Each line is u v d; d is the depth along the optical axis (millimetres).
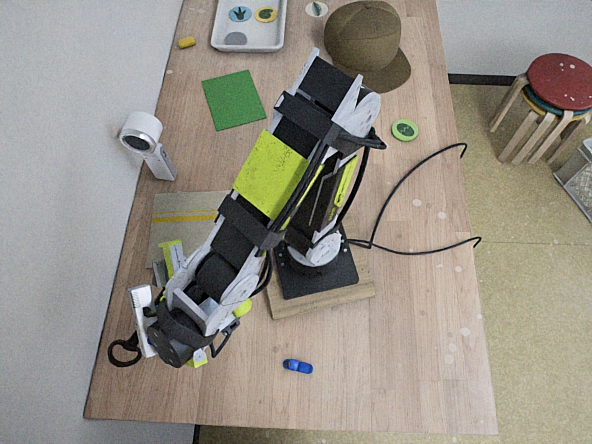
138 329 545
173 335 480
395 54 1063
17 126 538
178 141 963
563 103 1635
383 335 775
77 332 697
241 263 479
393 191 898
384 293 809
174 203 888
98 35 731
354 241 829
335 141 421
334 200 571
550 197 1929
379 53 1000
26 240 563
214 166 933
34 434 589
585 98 1647
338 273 790
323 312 793
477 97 2186
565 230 1857
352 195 623
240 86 1029
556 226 1865
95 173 740
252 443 1497
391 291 810
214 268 488
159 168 870
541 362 1614
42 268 600
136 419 713
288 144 443
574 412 1536
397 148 954
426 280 820
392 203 893
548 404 1549
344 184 564
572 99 1644
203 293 538
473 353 760
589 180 1803
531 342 1647
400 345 767
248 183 462
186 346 496
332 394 731
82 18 678
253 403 725
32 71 562
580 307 1707
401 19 1138
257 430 1515
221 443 1496
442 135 970
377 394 731
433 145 958
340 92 414
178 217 874
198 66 1063
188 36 1110
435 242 854
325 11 1150
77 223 688
